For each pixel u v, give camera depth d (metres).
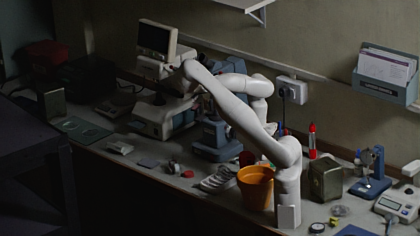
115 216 5.063
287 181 3.663
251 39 4.291
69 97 4.774
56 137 3.913
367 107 4.002
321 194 3.871
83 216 4.903
